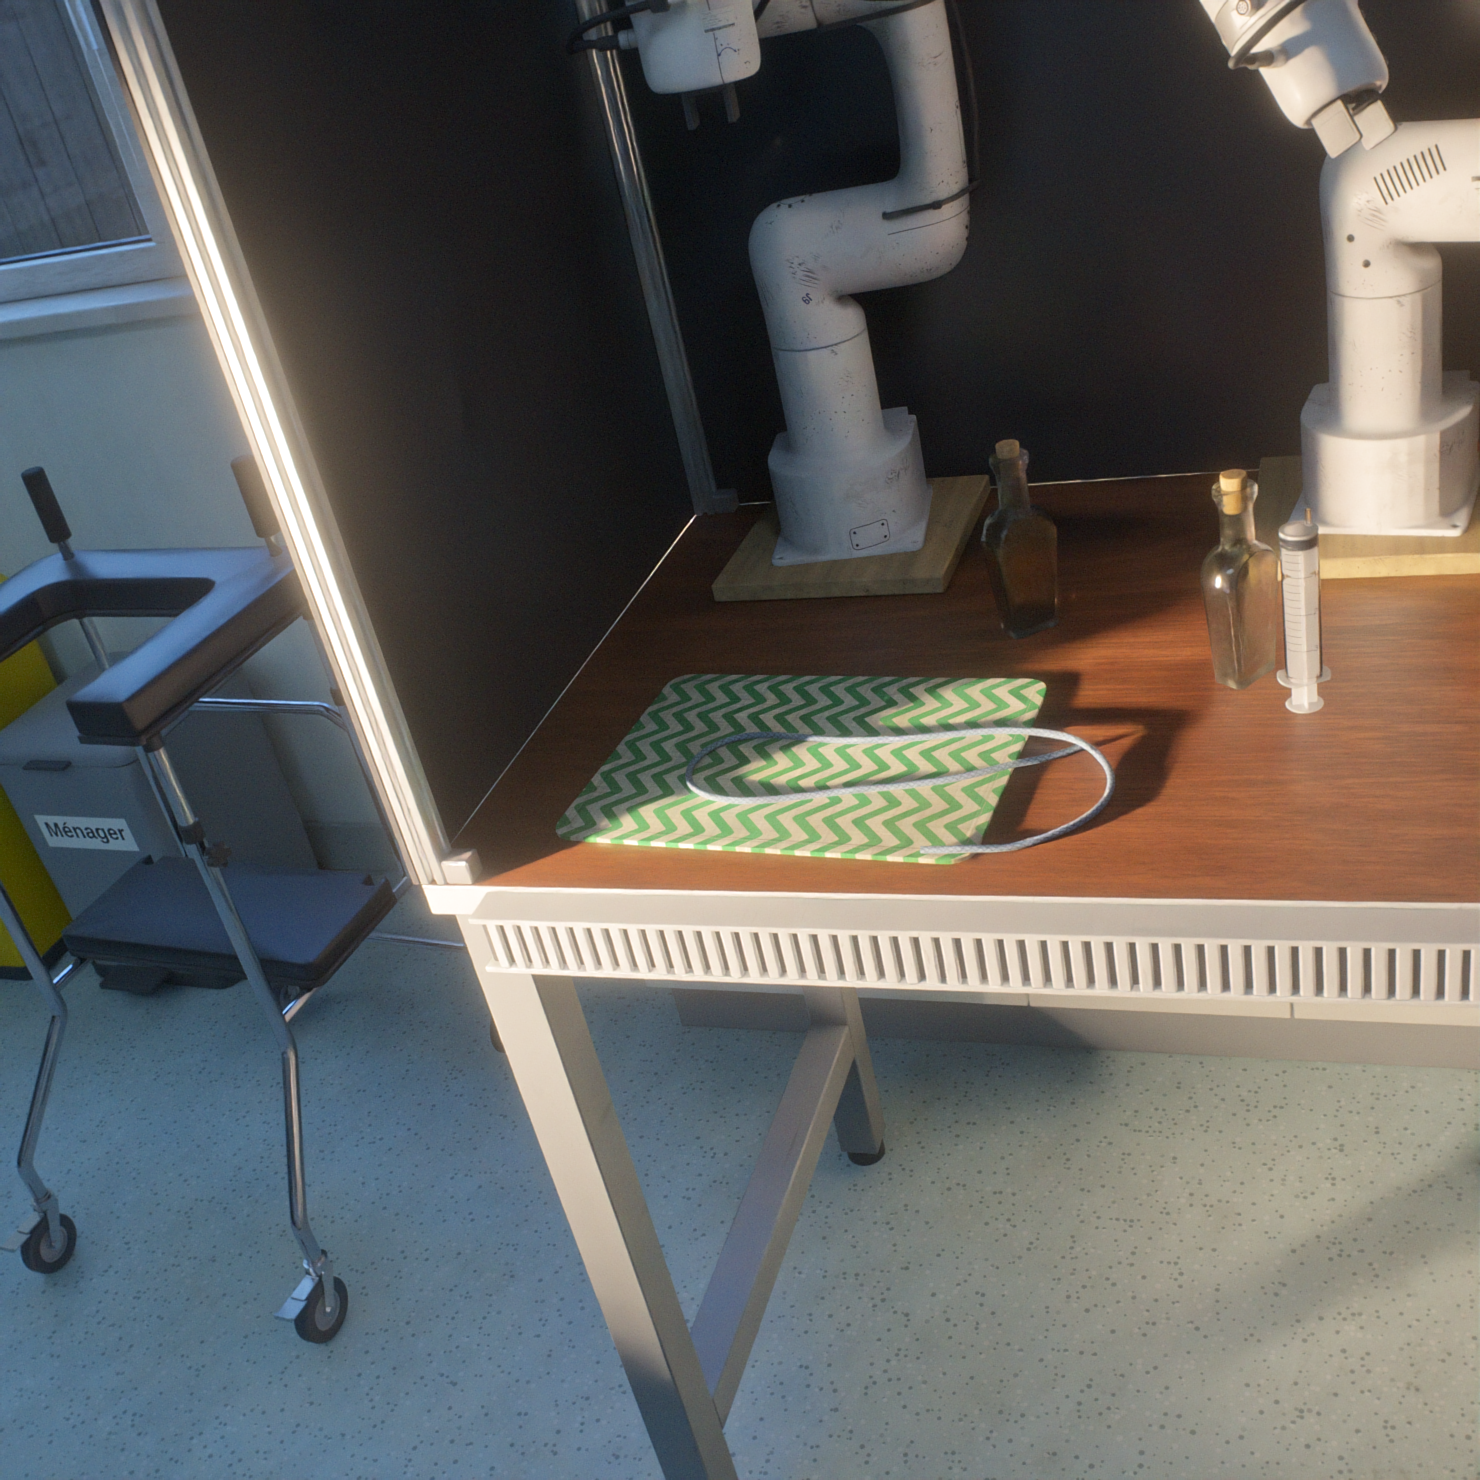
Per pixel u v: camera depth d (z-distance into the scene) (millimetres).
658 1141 2023
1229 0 868
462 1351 1796
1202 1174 1805
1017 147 1302
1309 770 998
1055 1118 1923
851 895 985
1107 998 1879
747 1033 2166
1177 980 914
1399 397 1172
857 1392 1650
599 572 1352
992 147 1308
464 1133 2106
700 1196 1929
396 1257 1939
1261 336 1327
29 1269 2001
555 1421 1692
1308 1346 1589
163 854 2369
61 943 2661
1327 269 1165
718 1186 1937
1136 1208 1783
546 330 1268
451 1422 1716
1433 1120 1802
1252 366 1342
